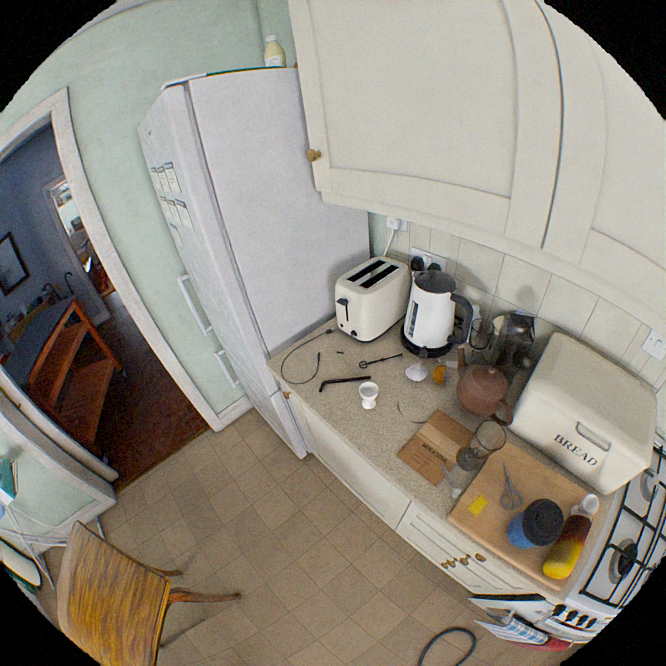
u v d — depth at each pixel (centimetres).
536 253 40.9
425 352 82.4
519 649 53.0
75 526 60.8
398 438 67.8
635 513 33.4
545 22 10.7
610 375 48.7
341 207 89.7
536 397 52.2
